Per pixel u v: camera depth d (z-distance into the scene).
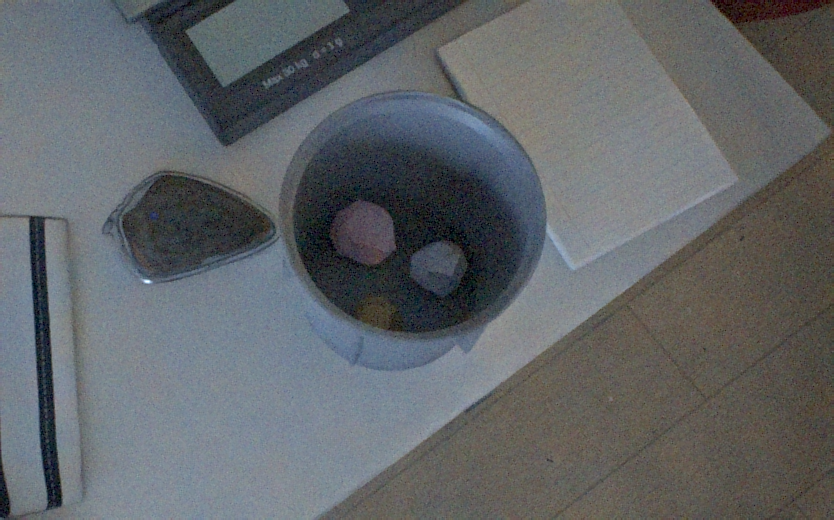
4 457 0.582
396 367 0.571
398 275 0.594
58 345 0.593
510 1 0.630
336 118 0.505
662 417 1.326
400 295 0.591
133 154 0.623
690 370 1.336
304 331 0.594
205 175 0.617
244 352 0.593
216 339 0.596
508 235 0.527
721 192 0.598
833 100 1.403
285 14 0.598
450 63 0.615
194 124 0.625
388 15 0.596
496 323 0.589
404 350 0.517
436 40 0.628
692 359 1.339
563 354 1.350
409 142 0.539
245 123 0.597
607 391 1.337
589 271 0.592
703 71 0.614
